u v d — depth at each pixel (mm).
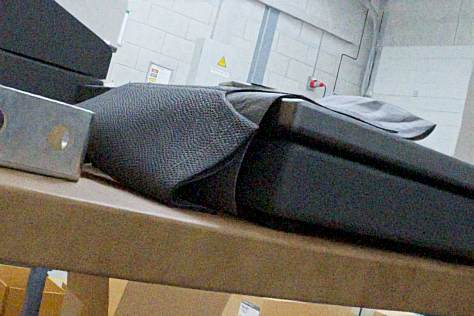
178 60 5796
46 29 622
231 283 297
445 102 5991
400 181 402
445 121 5945
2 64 602
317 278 327
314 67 6646
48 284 2283
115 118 429
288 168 349
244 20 6131
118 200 296
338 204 373
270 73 6366
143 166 369
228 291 297
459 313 400
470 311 407
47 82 628
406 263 365
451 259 523
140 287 1571
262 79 6314
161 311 1631
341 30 6738
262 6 6226
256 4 6185
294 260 317
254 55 6232
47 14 620
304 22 6529
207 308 1689
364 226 388
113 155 399
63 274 4263
